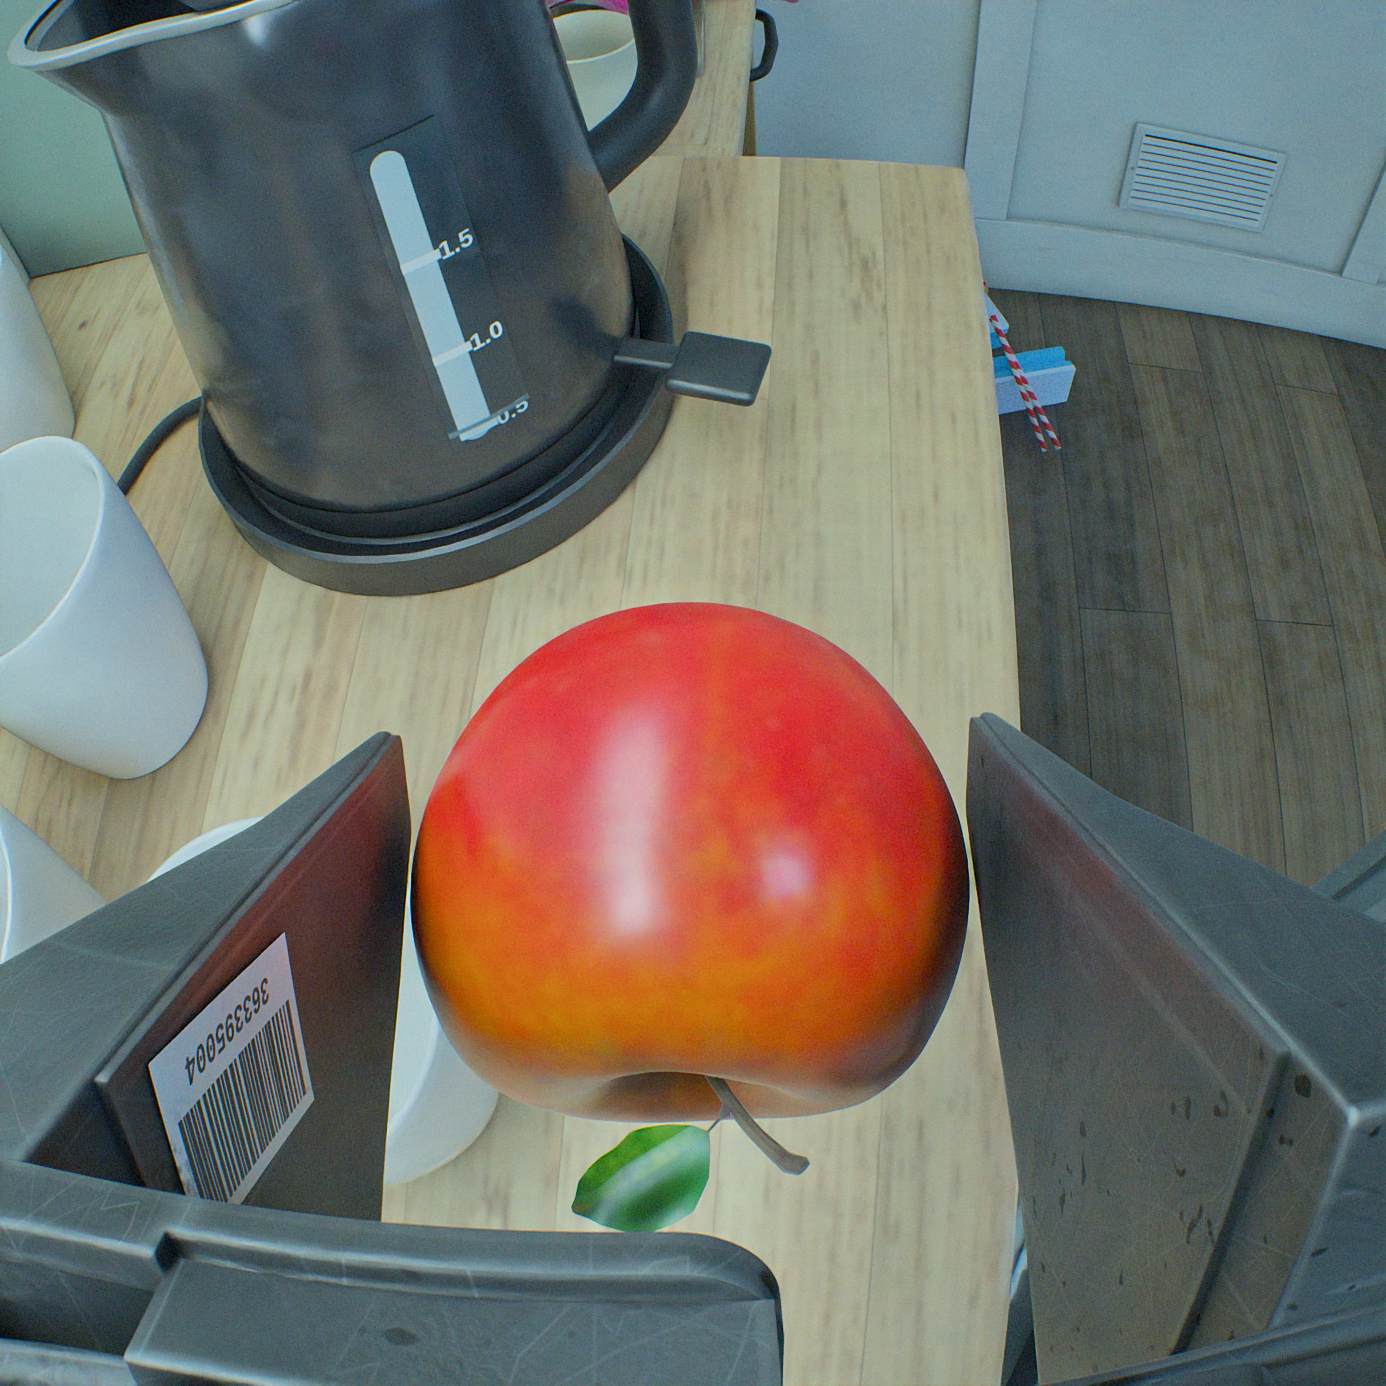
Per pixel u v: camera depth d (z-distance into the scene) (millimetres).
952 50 1248
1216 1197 63
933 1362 262
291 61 213
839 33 1246
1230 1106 63
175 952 72
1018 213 1497
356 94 228
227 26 200
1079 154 1376
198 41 202
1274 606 1370
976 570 367
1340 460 1471
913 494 381
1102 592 1390
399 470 333
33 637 258
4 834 235
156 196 247
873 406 398
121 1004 65
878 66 1290
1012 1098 108
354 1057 101
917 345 410
